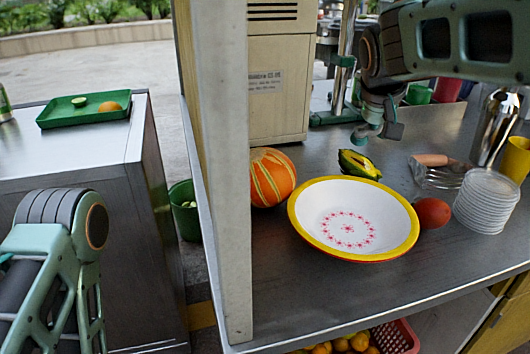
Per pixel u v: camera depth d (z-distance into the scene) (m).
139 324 0.985
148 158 0.798
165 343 1.076
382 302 0.434
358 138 0.553
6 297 0.271
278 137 0.800
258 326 0.405
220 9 0.179
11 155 0.695
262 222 0.572
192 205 1.678
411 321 0.892
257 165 0.542
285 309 0.426
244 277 0.316
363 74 0.444
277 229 0.557
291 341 0.390
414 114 0.920
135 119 0.857
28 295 0.266
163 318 0.999
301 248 0.520
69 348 0.367
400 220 0.528
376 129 0.545
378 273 0.477
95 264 0.402
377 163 0.747
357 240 0.528
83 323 0.364
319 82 1.272
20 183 0.629
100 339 0.409
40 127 0.802
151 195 0.749
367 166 0.661
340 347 0.878
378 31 0.377
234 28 0.187
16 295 0.276
